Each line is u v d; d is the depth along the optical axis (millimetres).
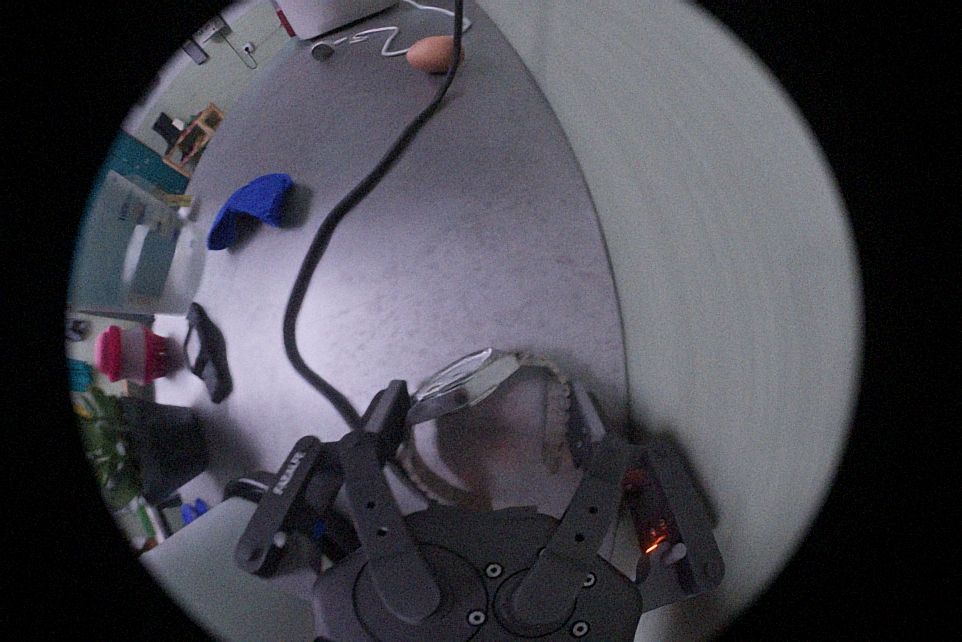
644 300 105
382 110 155
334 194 147
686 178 56
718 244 51
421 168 144
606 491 51
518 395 126
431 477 111
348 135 154
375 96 159
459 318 132
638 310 112
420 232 139
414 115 151
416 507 123
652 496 63
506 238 135
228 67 543
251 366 140
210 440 138
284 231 148
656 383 98
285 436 133
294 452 69
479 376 87
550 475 120
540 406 125
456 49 110
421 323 133
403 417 111
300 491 57
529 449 123
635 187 91
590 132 111
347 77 170
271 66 222
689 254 67
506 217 136
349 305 137
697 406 67
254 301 144
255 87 209
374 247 140
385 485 58
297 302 141
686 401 75
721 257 51
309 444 72
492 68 155
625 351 129
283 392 136
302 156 156
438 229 138
